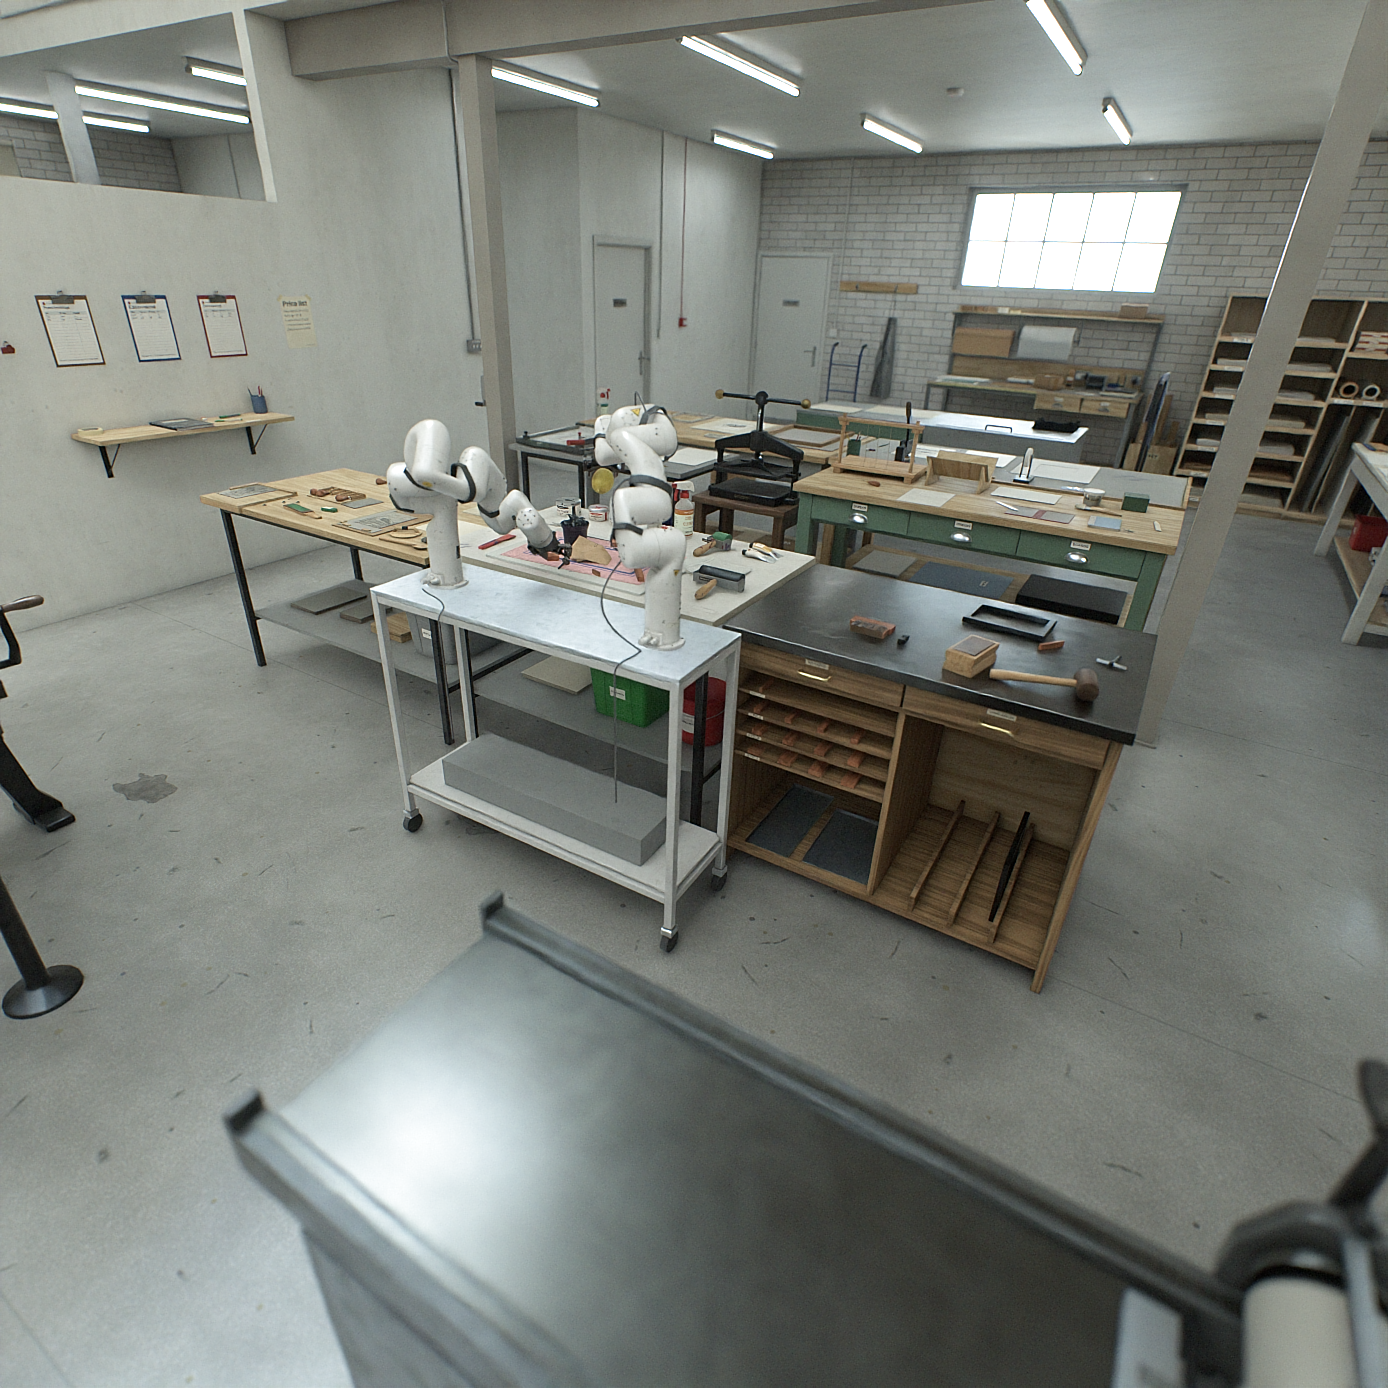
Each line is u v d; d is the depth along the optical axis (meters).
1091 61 4.701
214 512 4.921
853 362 9.469
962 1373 0.778
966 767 2.805
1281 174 6.954
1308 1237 0.763
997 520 3.520
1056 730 1.953
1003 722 2.016
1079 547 3.414
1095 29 4.120
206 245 4.485
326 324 5.210
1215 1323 0.820
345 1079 1.035
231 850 2.726
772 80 5.125
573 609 2.333
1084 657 2.204
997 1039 2.148
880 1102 1.015
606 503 6.965
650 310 8.096
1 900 2.007
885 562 5.021
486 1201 0.906
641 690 2.869
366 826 2.867
